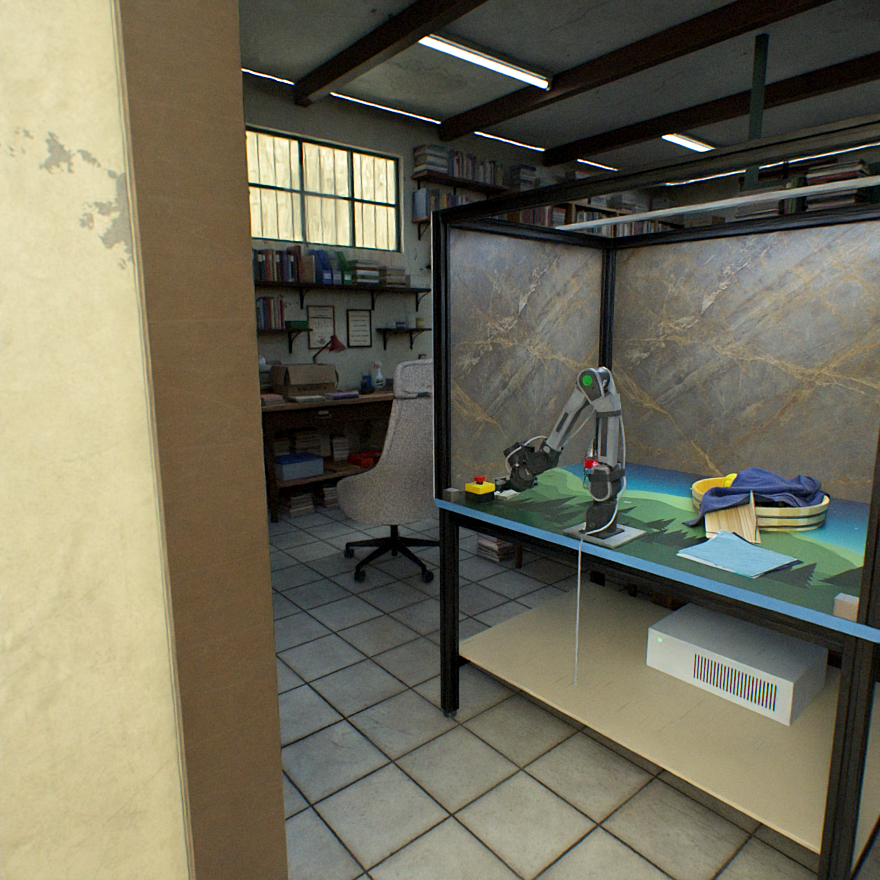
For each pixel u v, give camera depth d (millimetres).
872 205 1794
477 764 1902
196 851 922
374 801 1756
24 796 830
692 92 4979
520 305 2186
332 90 4483
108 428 837
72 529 825
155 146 764
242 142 831
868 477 1917
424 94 4982
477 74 4599
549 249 2253
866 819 1381
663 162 1315
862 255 1859
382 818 1694
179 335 811
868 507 1883
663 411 2401
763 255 2065
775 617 1266
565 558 1657
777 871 1521
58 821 861
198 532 862
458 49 4034
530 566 3489
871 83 4820
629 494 2049
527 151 6421
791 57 4347
